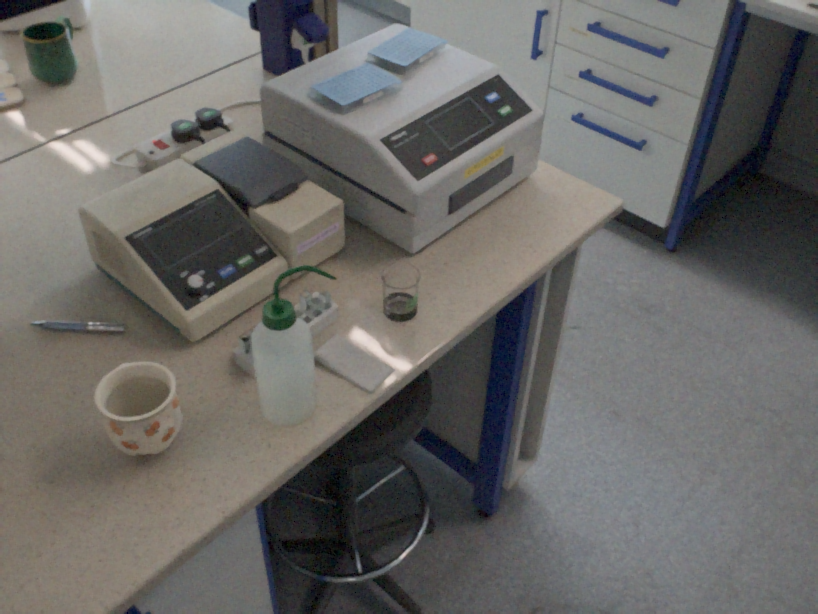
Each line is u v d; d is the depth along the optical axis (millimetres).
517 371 1680
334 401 1115
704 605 1883
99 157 1520
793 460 2183
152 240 1188
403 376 1152
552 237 1382
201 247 1208
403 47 1448
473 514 2041
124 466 1031
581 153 2780
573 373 2388
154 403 1069
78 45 1835
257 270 1221
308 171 1407
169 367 1152
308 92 1359
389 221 1322
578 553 1971
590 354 2444
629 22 2427
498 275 1309
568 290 1643
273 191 1270
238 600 1186
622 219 2897
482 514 2031
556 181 1500
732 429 2253
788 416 2291
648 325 2539
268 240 1254
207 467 1033
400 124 1302
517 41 2732
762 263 2766
